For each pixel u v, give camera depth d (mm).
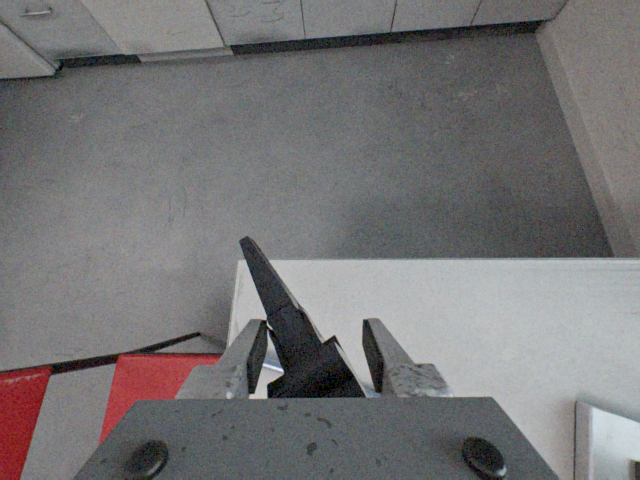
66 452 937
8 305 1140
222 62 1502
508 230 1046
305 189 1189
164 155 1325
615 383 249
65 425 966
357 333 284
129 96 1483
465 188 1119
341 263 311
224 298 1063
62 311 1109
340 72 1395
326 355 79
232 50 1480
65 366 484
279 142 1286
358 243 1085
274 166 1244
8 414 396
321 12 1232
